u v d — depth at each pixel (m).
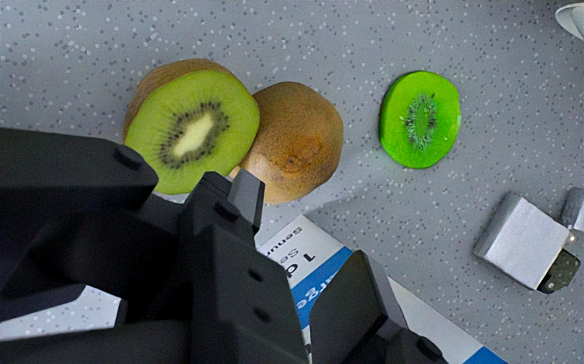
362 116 0.306
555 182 0.341
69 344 0.055
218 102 0.247
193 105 0.243
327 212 0.309
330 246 0.254
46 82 0.266
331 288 0.153
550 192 0.341
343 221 0.312
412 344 0.111
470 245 0.333
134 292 0.101
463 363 0.153
